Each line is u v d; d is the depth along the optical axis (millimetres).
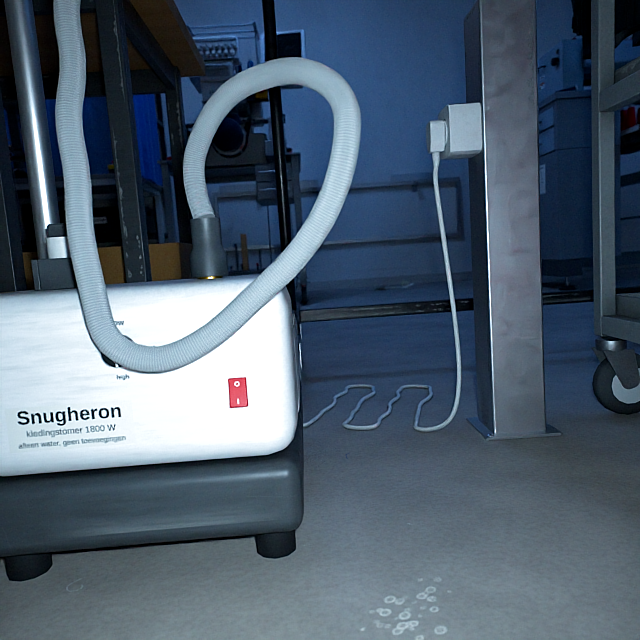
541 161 3374
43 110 681
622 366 939
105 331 496
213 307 531
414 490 717
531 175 853
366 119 4719
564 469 752
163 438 541
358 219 4802
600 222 939
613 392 947
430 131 866
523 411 890
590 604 477
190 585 542
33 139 674
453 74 4703
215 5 4594
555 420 955
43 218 684
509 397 887
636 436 857
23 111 671
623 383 942
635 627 447
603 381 948
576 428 909
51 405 534
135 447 542
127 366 500
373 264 4845
